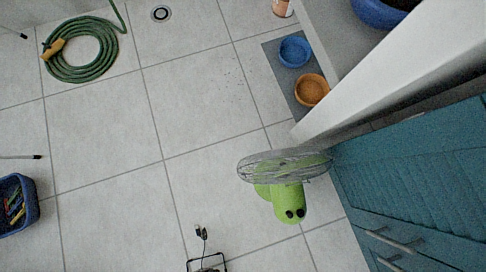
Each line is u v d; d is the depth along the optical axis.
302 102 0.821
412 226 0.397
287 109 0.850
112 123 0.836
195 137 0.823
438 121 0.284
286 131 0.829
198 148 0.813
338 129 0.634
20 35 0.903
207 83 0.876
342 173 0.611
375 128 0.832
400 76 0.263
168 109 0.850
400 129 0.351
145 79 0.880
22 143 0.817
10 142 0.818
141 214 0.757
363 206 0.561
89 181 0.784
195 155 0.807
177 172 0.792
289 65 0.865
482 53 0.226
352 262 0.722
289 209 0.549
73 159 0.803
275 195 0.569
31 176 0.788
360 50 0.427
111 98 0.860
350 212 0.634
